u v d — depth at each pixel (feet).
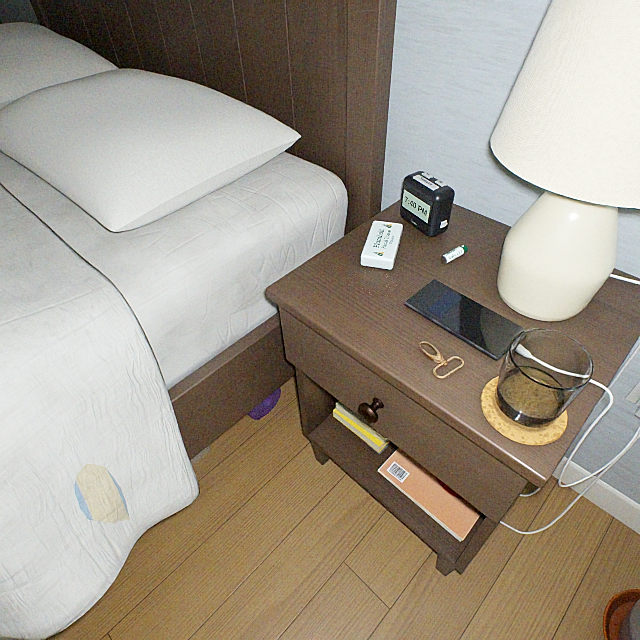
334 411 3.280
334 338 2.001
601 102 1.242
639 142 1.243
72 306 2.060
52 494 1.907
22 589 1.802
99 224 2.641
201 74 3.680
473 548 2.387
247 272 2.683
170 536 3.291
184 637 2.853
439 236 2.476
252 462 3.674
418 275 2.252
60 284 2.200
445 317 1.998
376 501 3.409
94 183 2.319
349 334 1.990
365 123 2.681
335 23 2.505
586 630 2.793
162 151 2.438
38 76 3.742
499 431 1.616
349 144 2.866
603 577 2.992
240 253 2.566
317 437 3.310
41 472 1.863
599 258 1.732
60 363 1.921
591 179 1.342
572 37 1.252
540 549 3.128
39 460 1.854
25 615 1.828
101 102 2.744
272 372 3.206
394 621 2.867
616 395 2.711
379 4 2.215
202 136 2.574
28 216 2.733
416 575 3.046
